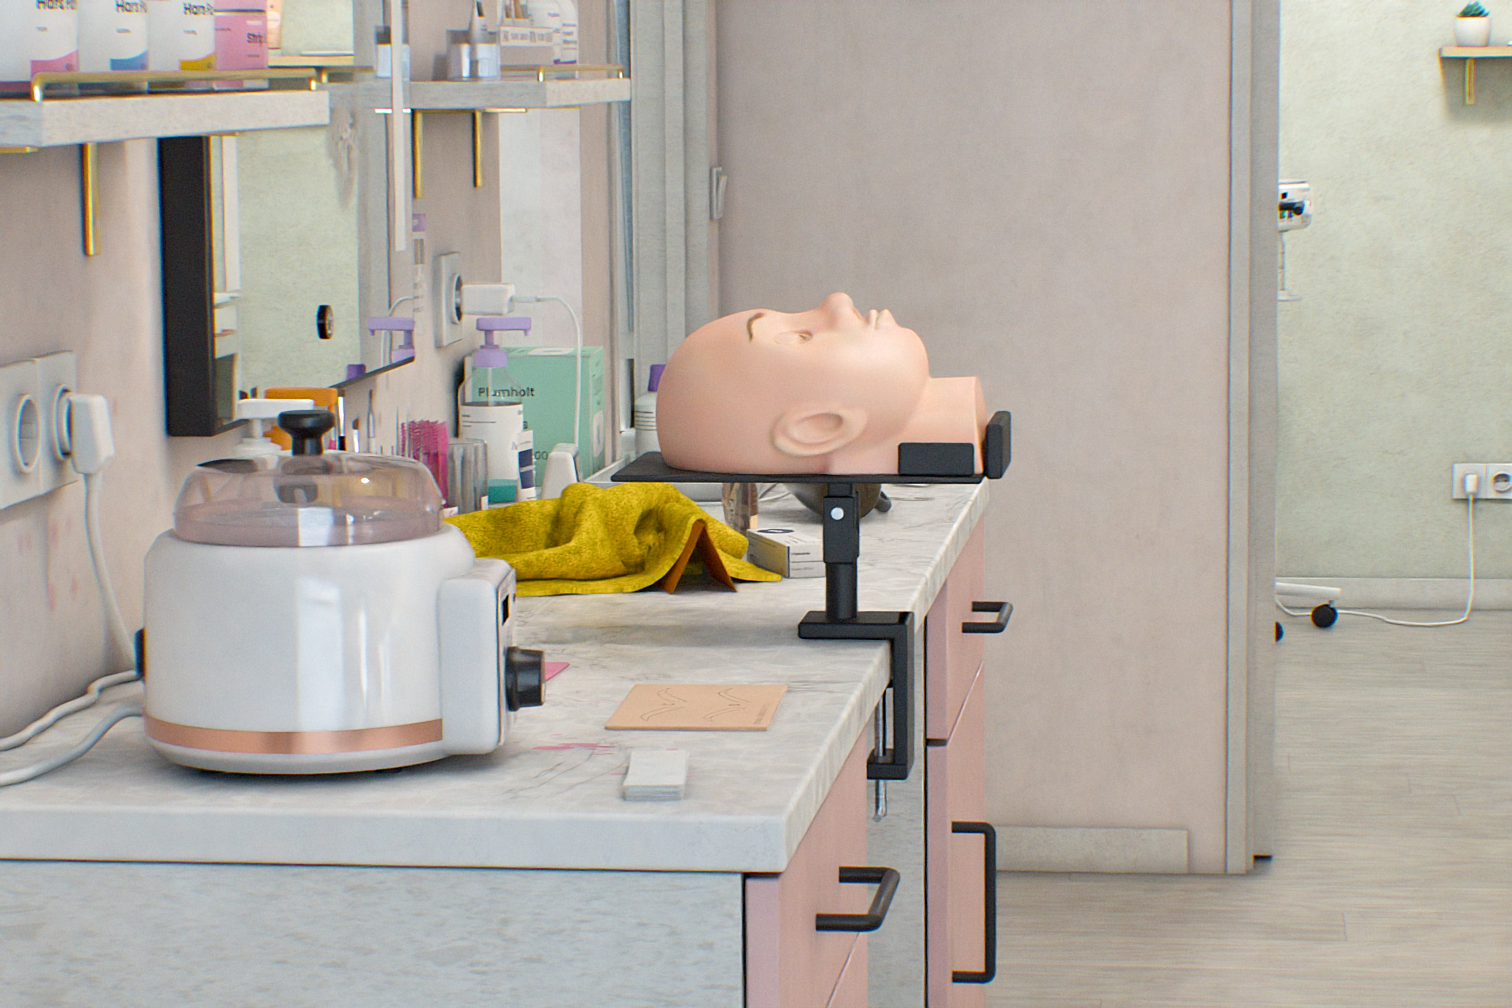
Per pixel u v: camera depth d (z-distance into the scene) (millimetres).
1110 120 5993
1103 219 6012
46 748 2202
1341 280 8947
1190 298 6011
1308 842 6346
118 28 2063
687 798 2038
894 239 6056
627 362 6327
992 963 3233
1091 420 6052
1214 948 5599
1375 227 8923
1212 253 5998
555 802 2030
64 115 1901
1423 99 8875
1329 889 5988
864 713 2411
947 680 3171
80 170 2382
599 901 2008
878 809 2614
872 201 6053
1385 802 6680
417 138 3337
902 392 2531
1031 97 6004
